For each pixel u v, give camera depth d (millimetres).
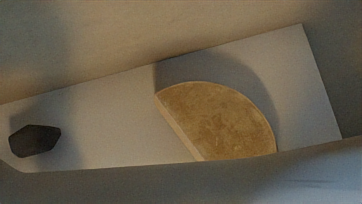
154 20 805
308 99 857
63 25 771
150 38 834
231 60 877
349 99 1117
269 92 862
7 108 876
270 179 306
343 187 303
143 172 326
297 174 305
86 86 878
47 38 784
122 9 773
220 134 819
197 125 824
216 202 307
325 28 912
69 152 855
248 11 836
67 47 808
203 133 820
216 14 825
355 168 307
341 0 864
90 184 329
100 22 783
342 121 1186
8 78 832
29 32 766
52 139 841
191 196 311
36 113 872
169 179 319
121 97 871
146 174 325
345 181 304
